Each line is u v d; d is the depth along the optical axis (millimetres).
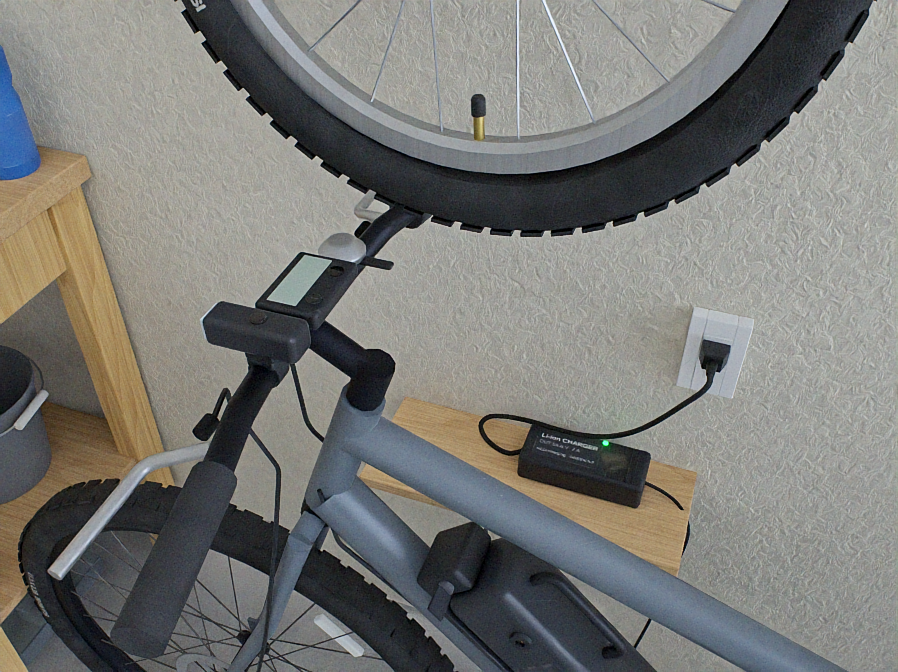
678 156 572
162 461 611
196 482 555
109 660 1363
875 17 776
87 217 1287
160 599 490
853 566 1203
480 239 1081
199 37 1043
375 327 1243
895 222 884
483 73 942
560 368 1167
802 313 986
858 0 483
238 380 1434
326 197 1127
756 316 1010
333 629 1054
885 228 892
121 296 1405
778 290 979
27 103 1211
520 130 969
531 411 1237
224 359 1412
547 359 1166
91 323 1352
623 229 1001
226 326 660
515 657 868
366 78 997
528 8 881
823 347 1004
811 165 878
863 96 820
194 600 1694
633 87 893
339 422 774
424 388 1287
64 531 1101
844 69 812
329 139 662
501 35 908
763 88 526
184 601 507
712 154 562
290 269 718
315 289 696
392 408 1340
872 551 1173
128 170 1223
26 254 1202
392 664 1009
